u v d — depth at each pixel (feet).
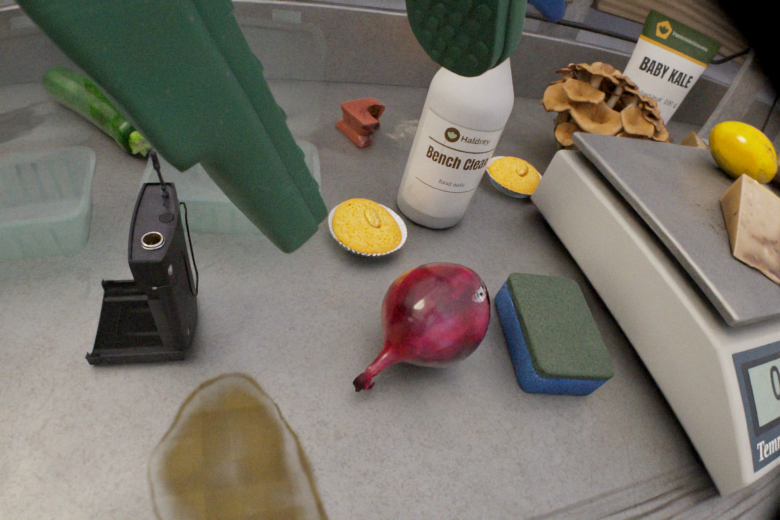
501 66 0.967
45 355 0.858
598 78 1.483
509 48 0.257
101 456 0.755
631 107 1.461
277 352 0.959
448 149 1.099
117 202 1.181
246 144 0.168
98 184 1.217
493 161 1.573
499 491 0.836
